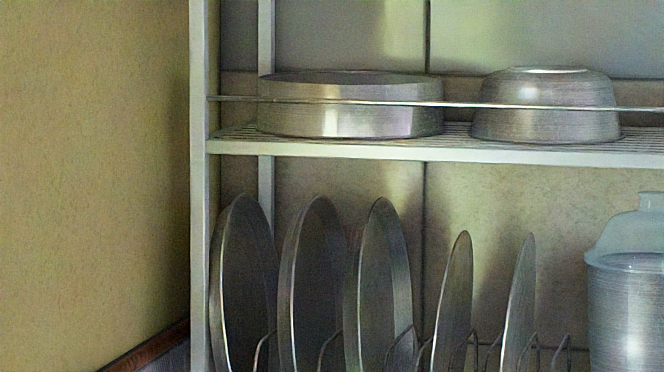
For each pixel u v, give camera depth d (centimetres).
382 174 198.5
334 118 175.4
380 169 198.4
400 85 176.1
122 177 172.3
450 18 194.3
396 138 176.4
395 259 196.8
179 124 188.4
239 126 188.5
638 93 190.5
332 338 185.9
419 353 180.2
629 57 190.2
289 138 176.9
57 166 156.4
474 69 194.4
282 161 201.1
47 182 154.4
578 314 195.2
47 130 153.9
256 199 202.4
